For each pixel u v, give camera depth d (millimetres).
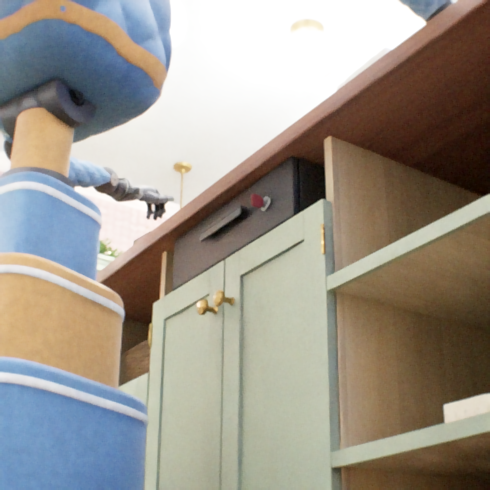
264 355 1336
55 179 1264
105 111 1437
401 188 1409
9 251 1185
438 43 1131
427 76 1202
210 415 1420
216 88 4327
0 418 994
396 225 1368
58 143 1350
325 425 1152
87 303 1201
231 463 1329
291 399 1245
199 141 4809
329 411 1154
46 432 1026
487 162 1426
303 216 1327
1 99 1403
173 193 5393
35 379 1034
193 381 1511
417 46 1145
